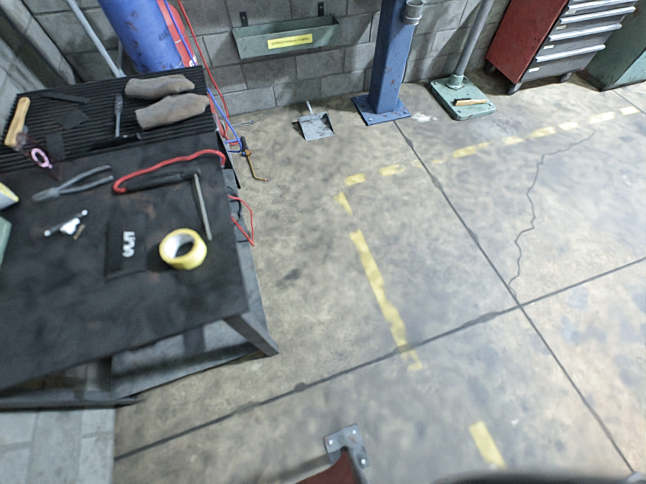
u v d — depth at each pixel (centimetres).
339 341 144.7
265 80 216.8
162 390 132.3
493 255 171.4
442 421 128.0
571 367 140.4
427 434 125.4
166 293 74.0
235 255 80.0
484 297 157.9
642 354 144.0
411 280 162.3
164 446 121.7
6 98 117.0
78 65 172.3
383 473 118.3
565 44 218.9
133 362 120.9
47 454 92.9
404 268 166.0
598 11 203.6
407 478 117.6
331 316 151.1
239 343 125.5
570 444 124.5
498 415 129.5
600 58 252.7
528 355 142.9
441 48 243.0
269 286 159.0
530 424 128.0
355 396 132.4
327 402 131.0
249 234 176.0
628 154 217.9
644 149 221.1
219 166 97.0
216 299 73.5
